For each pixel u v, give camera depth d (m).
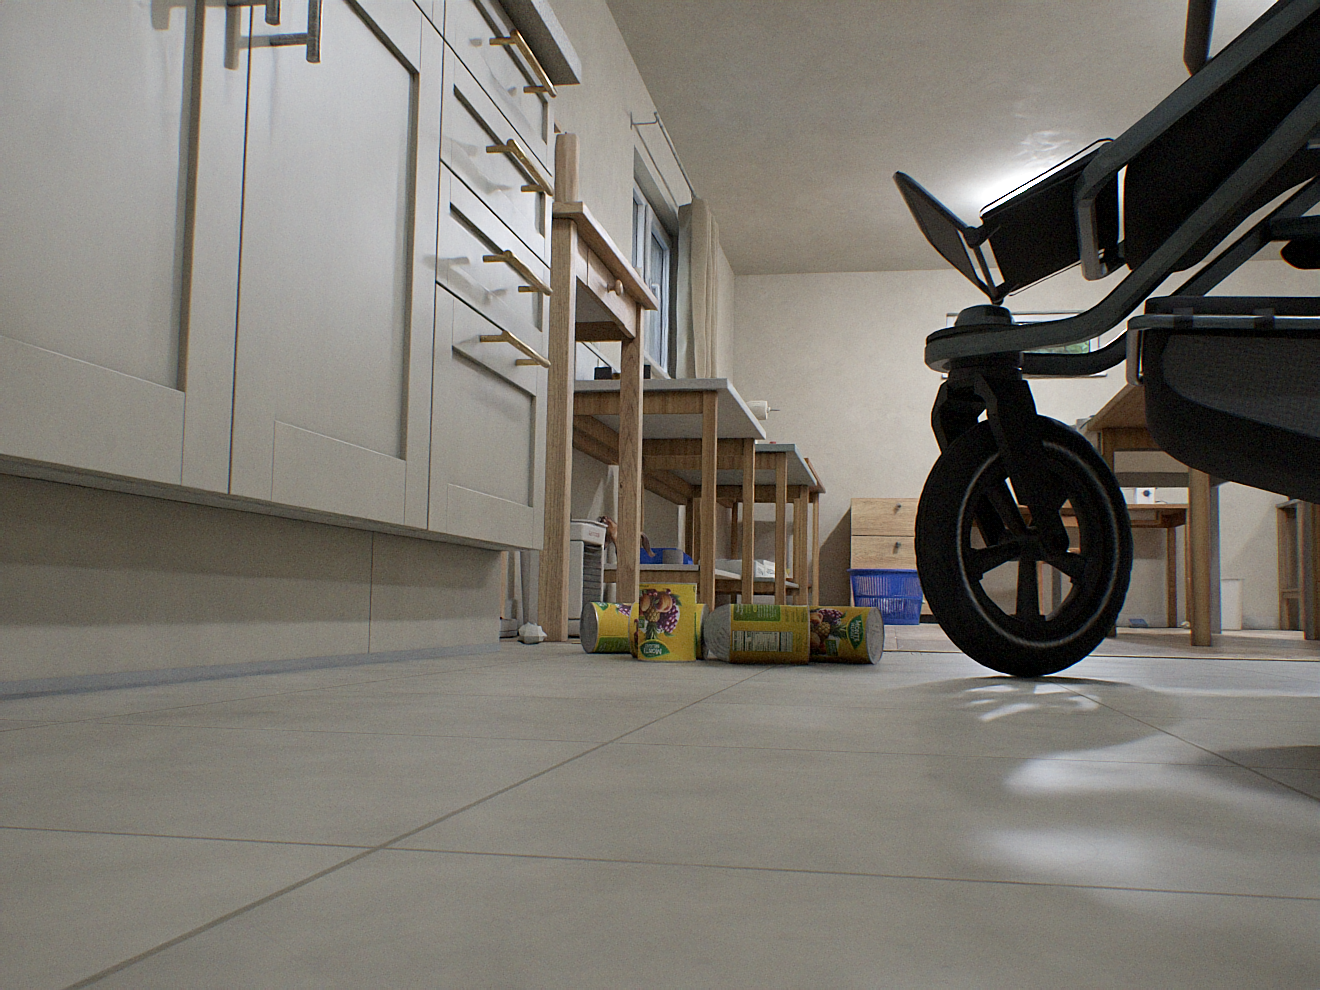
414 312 1.432
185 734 0.670
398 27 1.384
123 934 0.270
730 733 0.730
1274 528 8.379
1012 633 1.447
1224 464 1.355
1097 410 8.641
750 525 5.005
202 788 0.480
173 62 0.966
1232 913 0.308
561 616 2.526
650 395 4.001
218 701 0.891
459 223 1.604
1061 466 1.502
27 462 0.813
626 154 5.455
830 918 0.295
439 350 1.511
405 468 1.407
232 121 1.037
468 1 1.635
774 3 5.044
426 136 1.467
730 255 8.651
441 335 1.517
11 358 0.778
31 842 0.369
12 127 0.790
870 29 5.254
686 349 6.458
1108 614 1.504
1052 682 1.347
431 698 0.956
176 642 1.078
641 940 0.273
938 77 5.712
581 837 0.393
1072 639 1.480
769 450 5.289
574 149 3.164
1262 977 0.254
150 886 0.315
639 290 3.175
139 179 0.923
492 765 0.565
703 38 5.365
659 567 3.939
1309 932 0.291
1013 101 5.964
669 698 1.003
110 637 0.987
